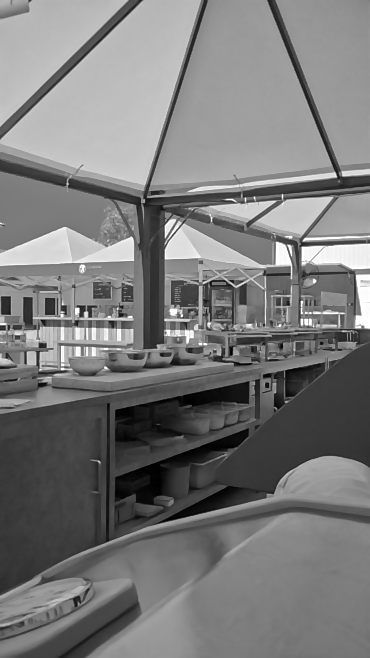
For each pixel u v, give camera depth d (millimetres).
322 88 3373
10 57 2874
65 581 421
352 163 3815
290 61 3278
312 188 4022
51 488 2662
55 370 8206
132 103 3559
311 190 4033
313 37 3110
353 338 7871
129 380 3145
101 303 16203
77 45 3009
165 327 12183
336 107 3459
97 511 2934
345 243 7140
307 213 6601
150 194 4688
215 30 3216
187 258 11510
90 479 2885
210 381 3800
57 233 14540
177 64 3445
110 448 2976
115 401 2981
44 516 2630
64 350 13421
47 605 362
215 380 3855
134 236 4591
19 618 354
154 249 4806
